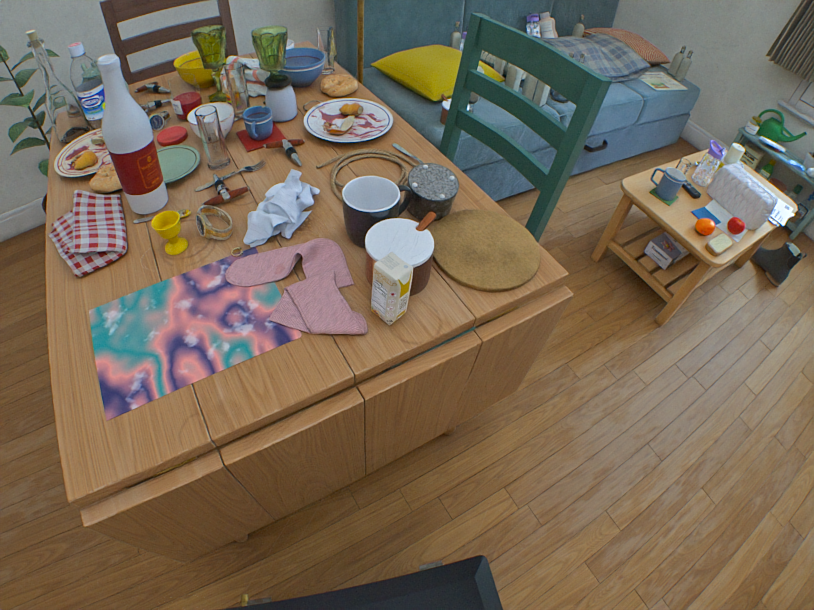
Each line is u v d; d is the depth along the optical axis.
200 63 1.084
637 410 1.382
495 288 0.668
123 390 0.541
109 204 0.743
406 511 1.170
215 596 0.999
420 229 0.650
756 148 2.151
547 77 0.875
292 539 1.107
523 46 0.891
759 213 1.326
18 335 1.430
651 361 1.504
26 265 1.644
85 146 0.880
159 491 0.492
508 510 1.180
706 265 1.331
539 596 1.037
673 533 1.133
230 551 1.073
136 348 0.581
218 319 0.619
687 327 1.609
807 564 1.050
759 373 1.486
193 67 1.080
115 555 1.029
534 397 1.401
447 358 0.632
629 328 1.592
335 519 1.147
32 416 1.245
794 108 1.874
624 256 1.649
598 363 1.490
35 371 1.346
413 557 1.095
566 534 1.139
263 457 0.558
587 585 1.052
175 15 1.516
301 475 0.682
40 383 1.321
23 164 1.577
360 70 1.393
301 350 0.596
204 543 0.706
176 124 0.948
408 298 0.605
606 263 1.797
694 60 2.286
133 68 1.580
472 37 0.977
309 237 0.729
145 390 0.544
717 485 1.219
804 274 1.864
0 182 1.562
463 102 1.109
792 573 1.036
